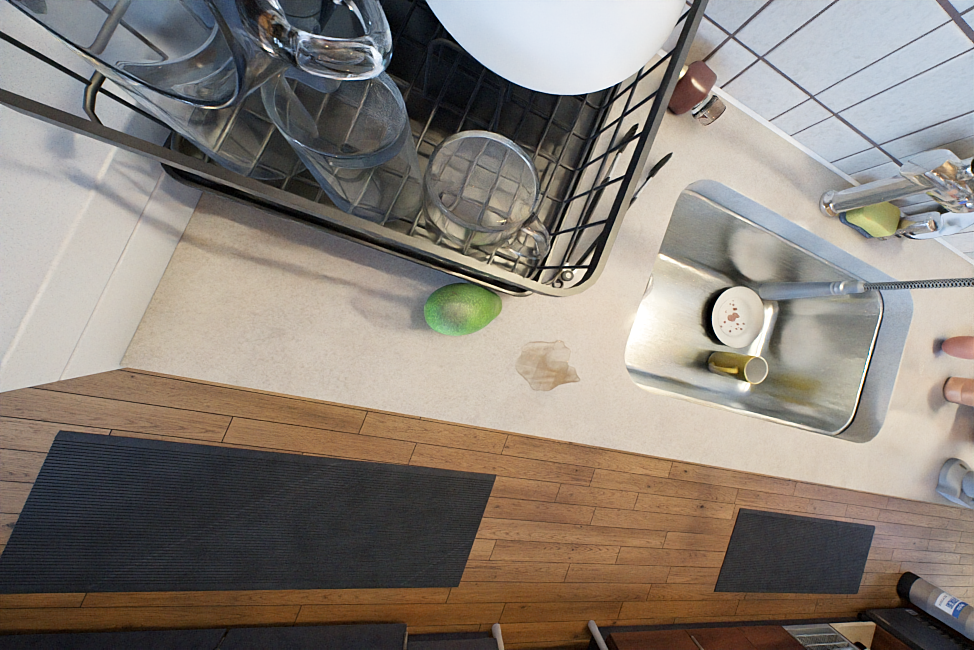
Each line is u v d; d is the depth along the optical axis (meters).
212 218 0.257
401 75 0.255
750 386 0.779
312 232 0.279
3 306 0.173
